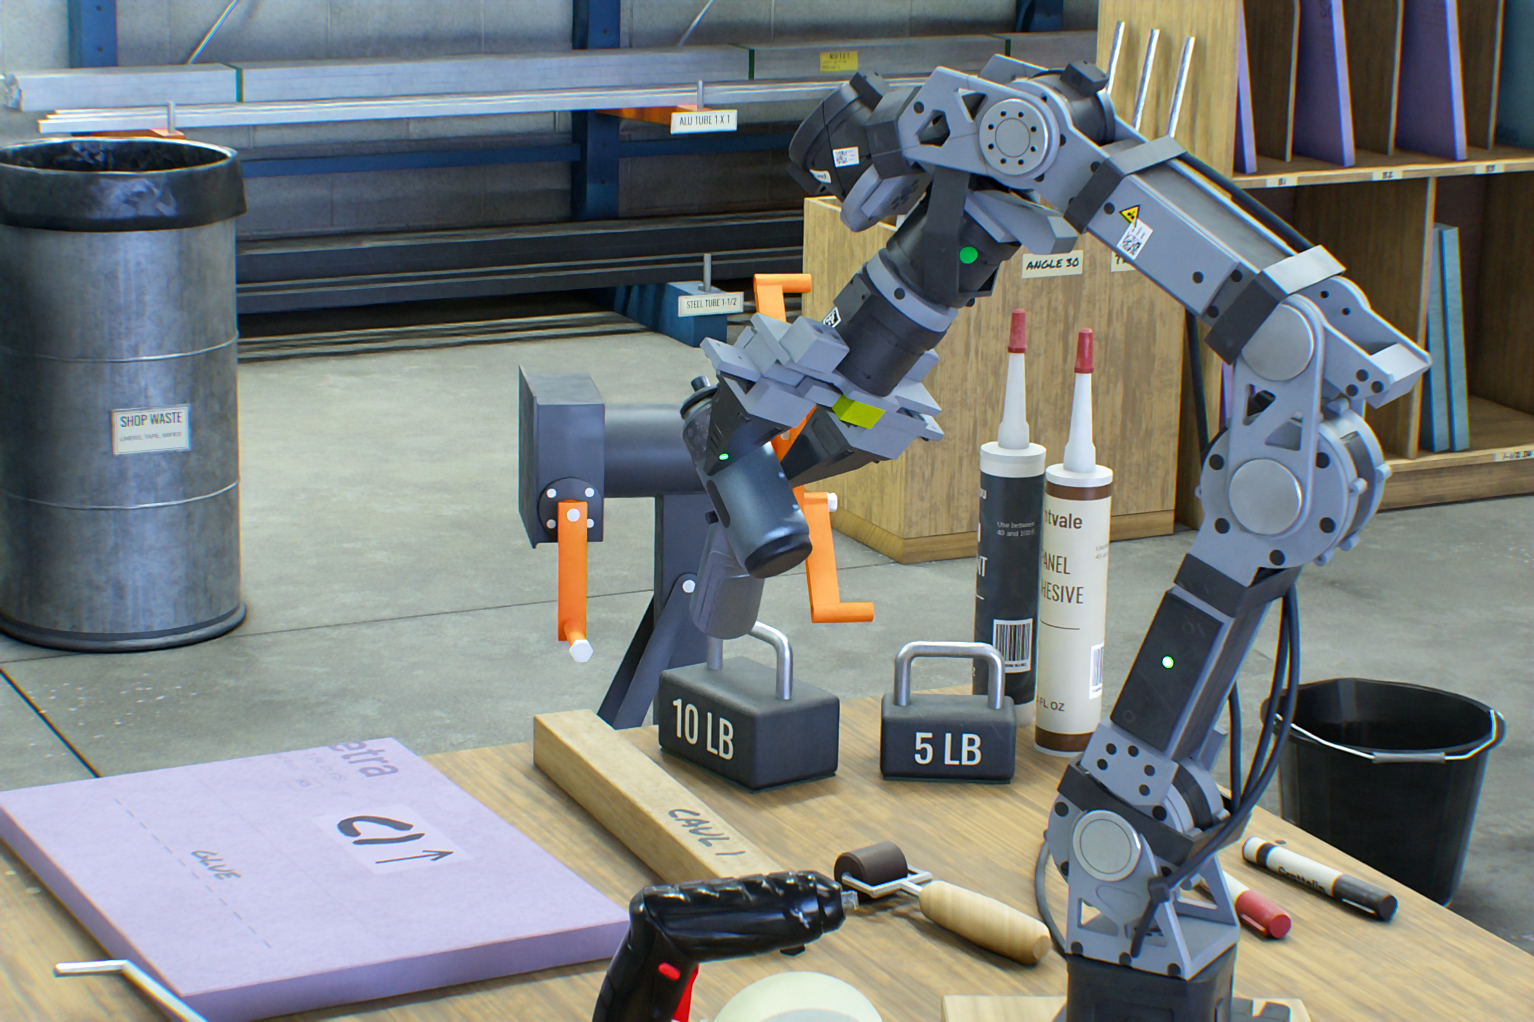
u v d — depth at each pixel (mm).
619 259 8605
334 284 8255
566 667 5882
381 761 2502
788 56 8932
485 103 8208
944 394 6511
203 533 5940
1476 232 7542
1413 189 6939
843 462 2054
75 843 2324
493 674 5834
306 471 7155
